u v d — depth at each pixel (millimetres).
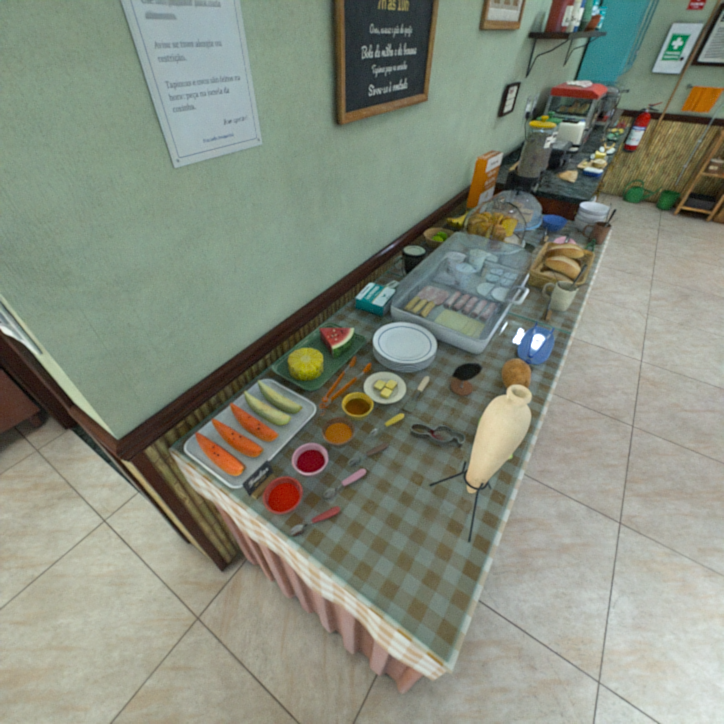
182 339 799
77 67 485
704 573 1366
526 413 550
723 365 2213
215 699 1096
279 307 1037
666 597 1306
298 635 1213
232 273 844
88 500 1544
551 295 1273
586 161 2275
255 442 849
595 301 2713
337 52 827
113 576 1334
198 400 883
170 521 1272
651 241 3490
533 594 1308
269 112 759
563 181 2028
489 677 1140
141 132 577
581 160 2352
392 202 1350
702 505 1560
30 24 436
